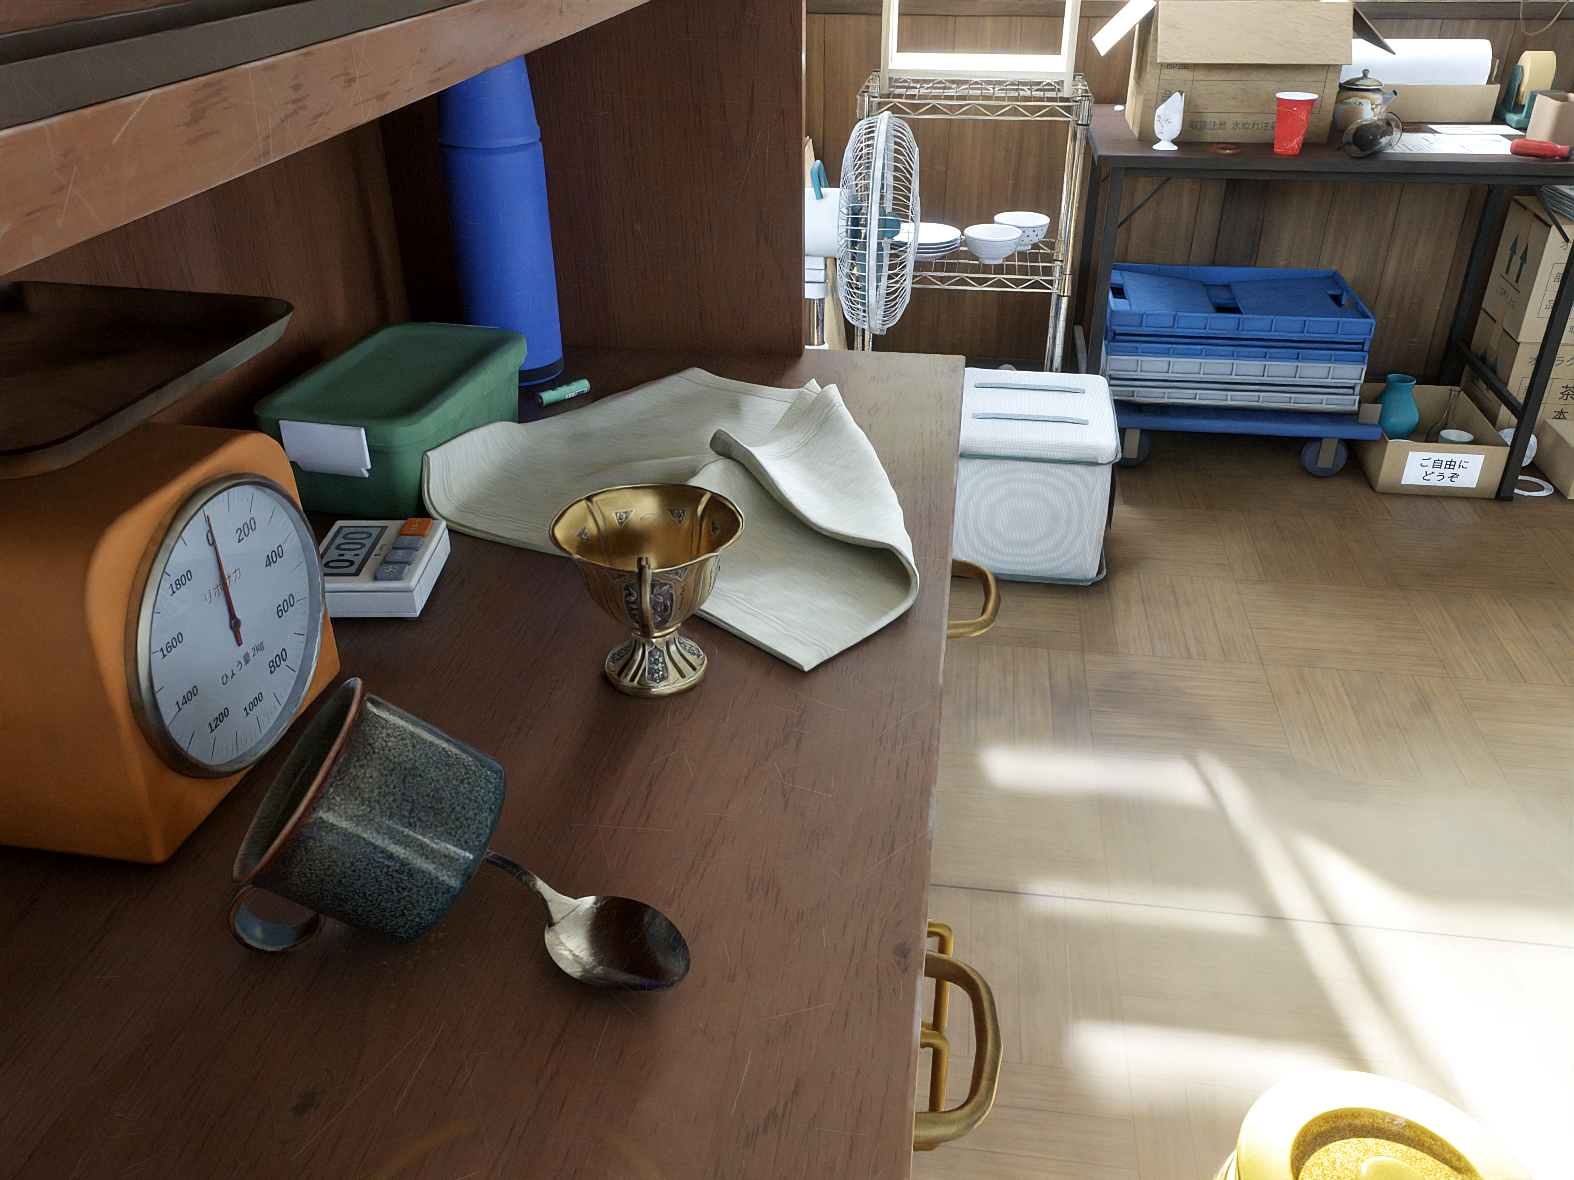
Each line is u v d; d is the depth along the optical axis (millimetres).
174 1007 477
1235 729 2165
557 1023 470
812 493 828
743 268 1063
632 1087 446
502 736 622
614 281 1083
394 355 887
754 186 1029
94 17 241
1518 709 2219
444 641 697
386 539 746
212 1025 470
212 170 236
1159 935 1754
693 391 1008
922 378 1047
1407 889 1834
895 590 734
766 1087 446
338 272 991
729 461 833
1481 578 2616
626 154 1030
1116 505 2907
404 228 1085
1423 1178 1086
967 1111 568
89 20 235
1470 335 3362
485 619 717
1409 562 2675
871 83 2755
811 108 3297
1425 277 3305
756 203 1035
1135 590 2572
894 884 533
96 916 518
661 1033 466
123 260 743
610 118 1018
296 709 608
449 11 334
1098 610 2504
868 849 552
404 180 1064
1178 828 1945
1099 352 2880
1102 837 1927
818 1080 448
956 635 924
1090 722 2181
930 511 836
